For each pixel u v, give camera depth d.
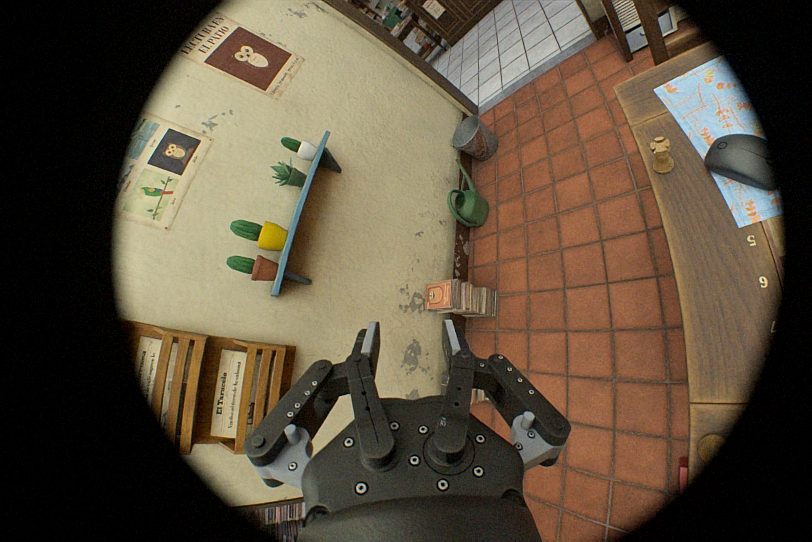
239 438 0.562
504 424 1.084
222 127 0.760
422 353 1.227
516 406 0.105
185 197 0.650
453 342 0.147
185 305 0.605
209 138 0.722
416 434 0.085
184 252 0.629
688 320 0.234
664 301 0.757
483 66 2.242
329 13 1.203
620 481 0.652
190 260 0.640
